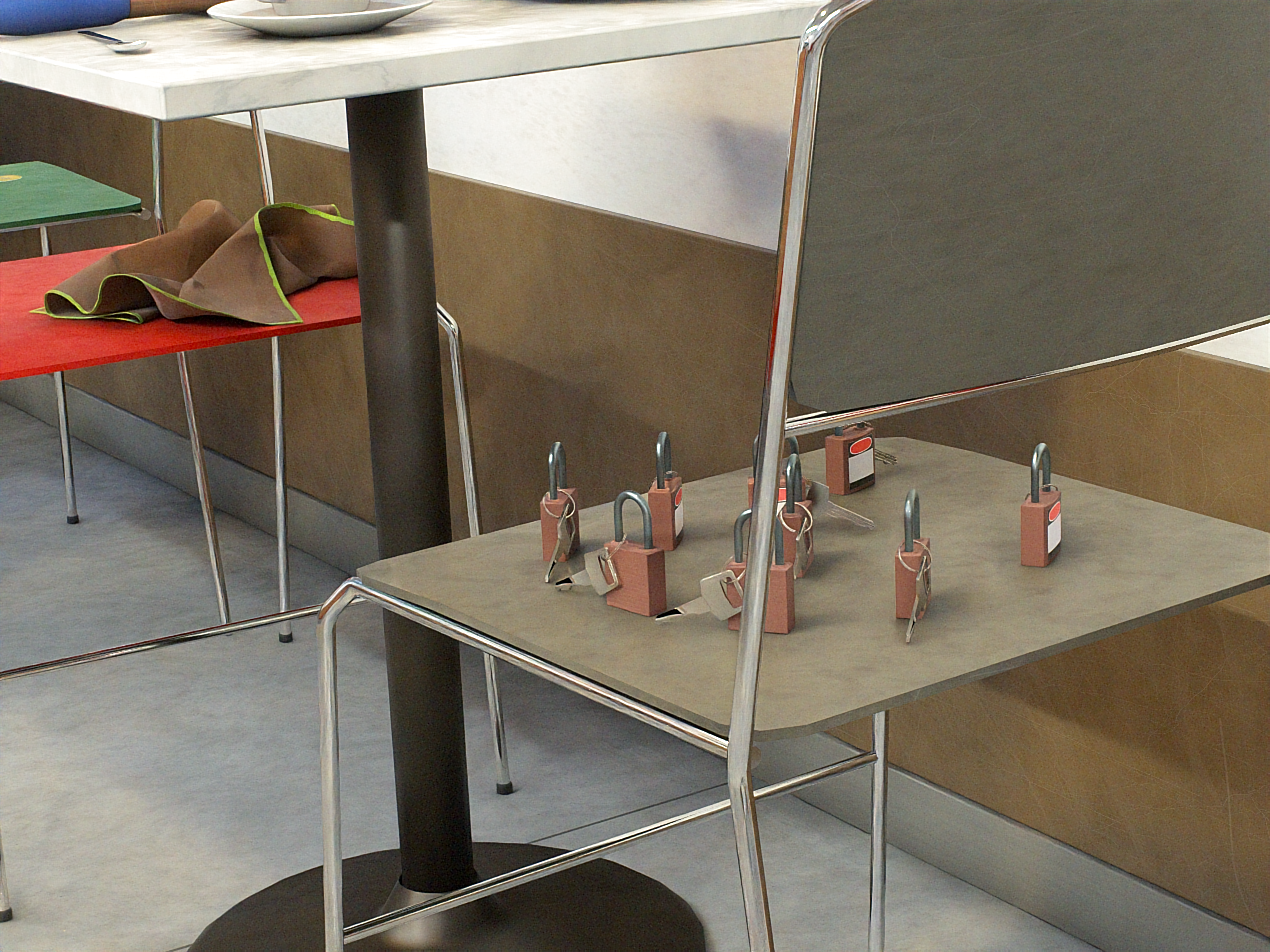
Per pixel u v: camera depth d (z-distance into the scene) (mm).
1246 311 1431
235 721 2678
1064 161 1300
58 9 1799
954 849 2255
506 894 2190
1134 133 1320
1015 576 1573
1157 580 1556
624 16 1766
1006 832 2194
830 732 2382
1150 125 1325
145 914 2262
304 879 2270
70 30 1827
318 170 2992
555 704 2684
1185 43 1316
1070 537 1638
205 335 2283
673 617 1514
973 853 2235
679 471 2504
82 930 2238
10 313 2369
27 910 2280
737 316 2381
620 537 1544
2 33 1790
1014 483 1750
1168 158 1342
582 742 2585
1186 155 1349
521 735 2609
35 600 3065
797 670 1442
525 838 2377
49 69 1687
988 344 1322
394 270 1979
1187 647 1987
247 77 1584
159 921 2248
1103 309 1358
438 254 2804
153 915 2260
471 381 2796
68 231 3628
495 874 2240
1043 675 2128
